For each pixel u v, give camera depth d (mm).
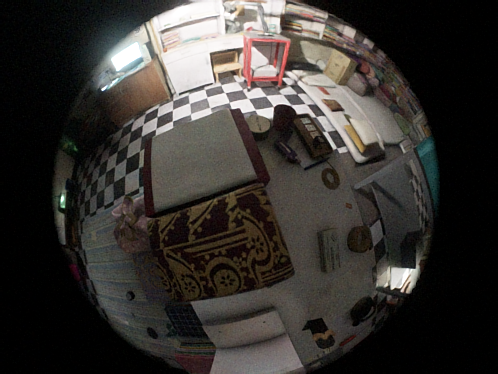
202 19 737
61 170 806
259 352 205
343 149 1339
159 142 351
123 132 1444
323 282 348
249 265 259
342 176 458
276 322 281
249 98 1535
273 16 806
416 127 1186
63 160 849
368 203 1146
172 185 313
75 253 824
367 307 248
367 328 227
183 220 293
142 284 529
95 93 838
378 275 886
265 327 276
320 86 1600
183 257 265
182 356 278
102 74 660
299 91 1631
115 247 590
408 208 882
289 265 262
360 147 1169
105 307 394
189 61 1110
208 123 367
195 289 245
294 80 1672
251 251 267
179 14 524
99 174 1244
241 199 299
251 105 1492
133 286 524
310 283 350
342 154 1311
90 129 1020
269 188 442
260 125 454
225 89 1604
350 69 1285
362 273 343
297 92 1618
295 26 895
